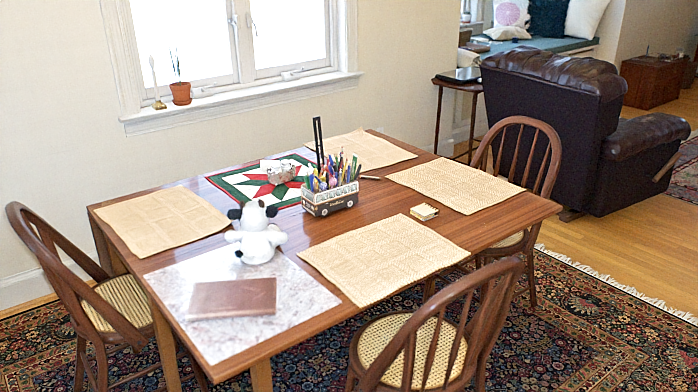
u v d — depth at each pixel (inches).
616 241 127.82
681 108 220.58
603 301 107.07
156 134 113.41
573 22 216.95
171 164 117.72
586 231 132.18
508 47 202.32
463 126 187.10
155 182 116.88
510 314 103.78
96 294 67.65
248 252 67.32
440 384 64.37
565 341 96.81
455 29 157.32
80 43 98.92
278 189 87.22
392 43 144.50
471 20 228.18
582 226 134.41
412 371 57.97
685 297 108.27
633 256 121.94
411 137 161.43
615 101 115.91
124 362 93.32
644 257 121.52
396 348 56.97
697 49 250.04
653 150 130.78
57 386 88.52
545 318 102.58
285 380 89.17
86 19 98.20
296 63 133.39
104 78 103.46
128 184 113.37
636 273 115.95
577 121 119.95
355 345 70.60
